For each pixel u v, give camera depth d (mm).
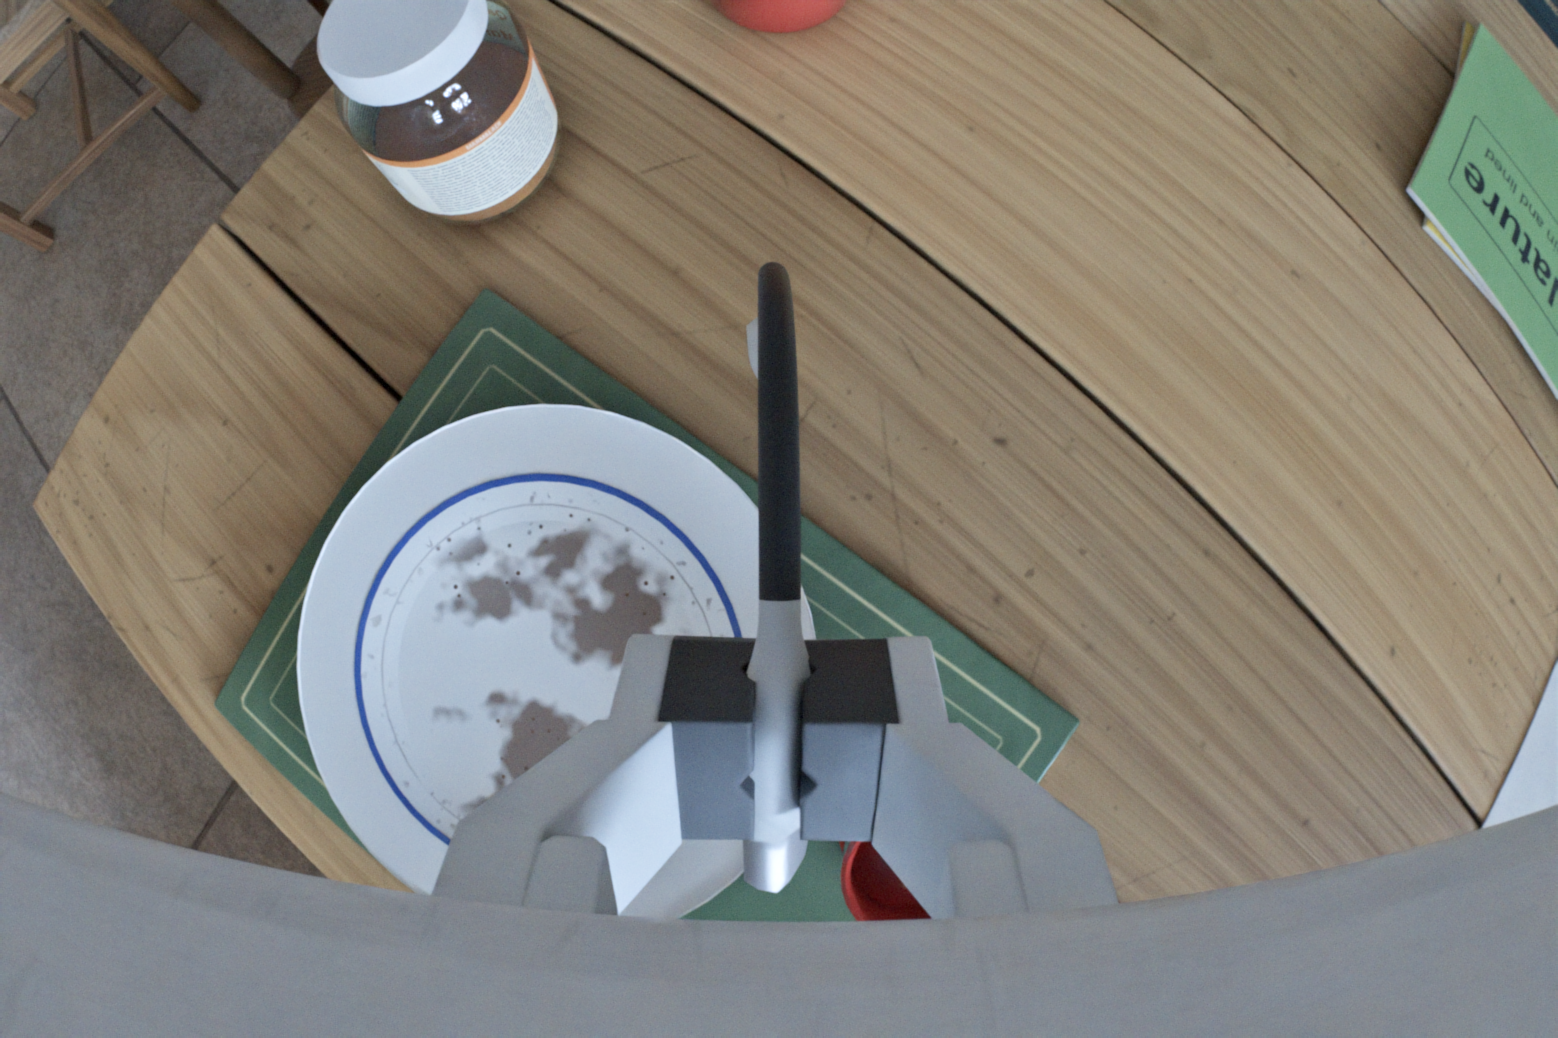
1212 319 338
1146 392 336
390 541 318
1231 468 333
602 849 70
